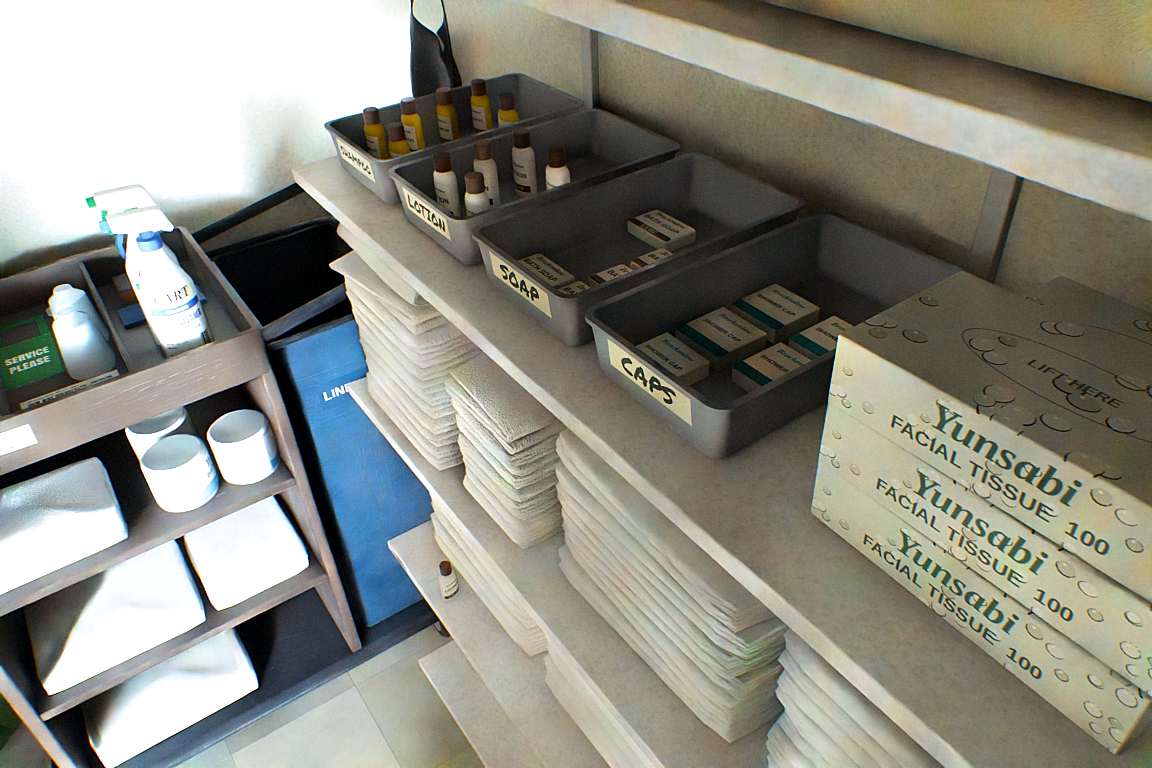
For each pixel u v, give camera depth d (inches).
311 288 76.19
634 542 32.37
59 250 68.71
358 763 76.81
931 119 12.68
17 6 59.77
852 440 20.60
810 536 22.58
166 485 59.74
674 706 34.09
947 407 17.77
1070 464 15.94
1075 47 11.61
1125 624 16.21
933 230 32.12
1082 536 16.31
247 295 73.08
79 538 57.09
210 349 54.85
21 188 65.16
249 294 73.13
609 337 26.31
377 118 41.24
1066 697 18.00
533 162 38.36
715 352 27.98
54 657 63.45
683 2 17.30
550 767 46.78
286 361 60.58
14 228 66.17
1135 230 26.14
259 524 73.13
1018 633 18.47
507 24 51.44
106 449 67.50
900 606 20.69
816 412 26.57
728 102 38.50
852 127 33.40
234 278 71.70
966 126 12.27
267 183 75.68
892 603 20.77
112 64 64.67
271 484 63.41
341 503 69.59
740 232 31.16
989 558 18.40
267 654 77.03
